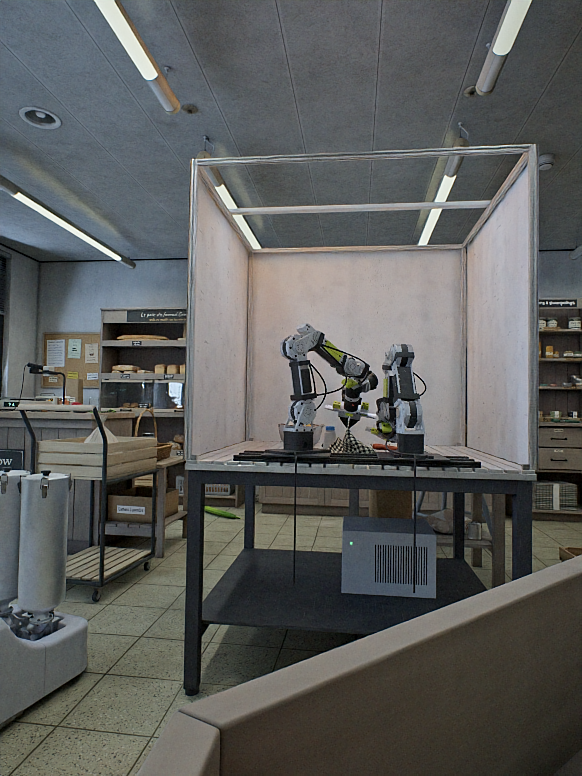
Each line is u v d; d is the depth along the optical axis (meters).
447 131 2.834
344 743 0.229
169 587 2.702
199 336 1.876
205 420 1.992
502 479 1.593
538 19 2.013
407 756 0.255
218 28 2.088
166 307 4.979
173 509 3.584
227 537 3.748
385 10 1.980
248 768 0.197
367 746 0.238
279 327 2.737
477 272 2.393
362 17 2.017
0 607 1.819
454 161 2.823
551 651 0.349
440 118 2.709
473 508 3.151
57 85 2.480
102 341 5.066
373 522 2.185
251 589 2.046
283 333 2.731
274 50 2.212
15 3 1.975
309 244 4.841
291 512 4.598
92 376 5.453
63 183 3.585
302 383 1.756
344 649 0.253
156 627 2.214
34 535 1.705
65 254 5.295
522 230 1.764
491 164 3.207
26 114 2.760
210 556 3.269
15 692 1.534
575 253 4.487
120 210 4.068
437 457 1.678
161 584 2.745
